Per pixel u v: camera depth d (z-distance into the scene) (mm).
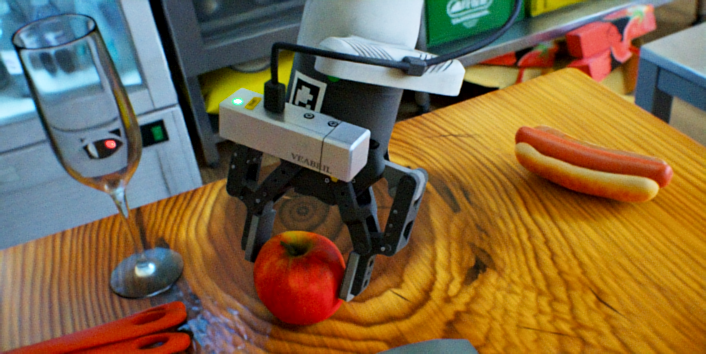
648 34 2383
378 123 491
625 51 2200
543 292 560
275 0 1901
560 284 565
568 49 2264
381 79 436
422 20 1960
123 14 1563
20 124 1593
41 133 1619
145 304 594
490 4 2123
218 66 1833
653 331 522
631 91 2098
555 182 649
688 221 607
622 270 571
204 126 1956
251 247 553
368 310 563
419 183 498
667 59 1000
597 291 556
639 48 2222
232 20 1849
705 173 653
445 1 2059
